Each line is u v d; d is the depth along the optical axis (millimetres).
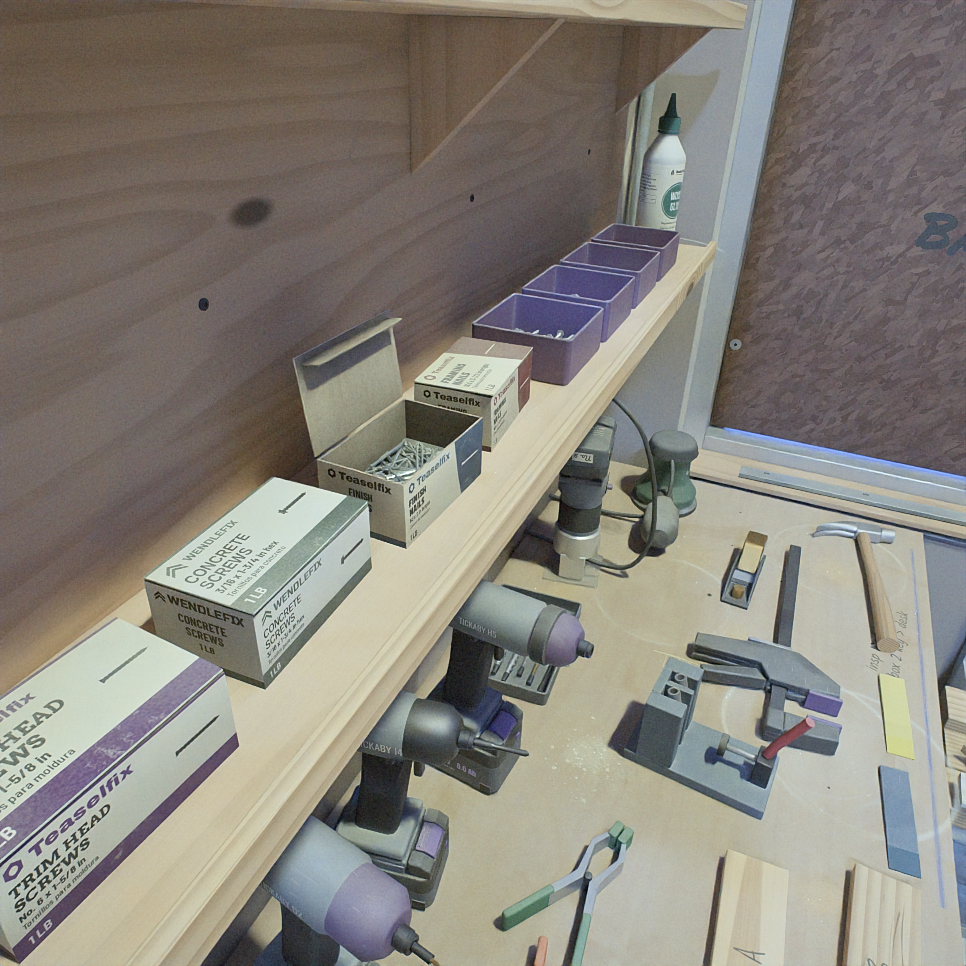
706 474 1646
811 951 748
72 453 411
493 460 640
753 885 784
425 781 902
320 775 369
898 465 1638
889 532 1345
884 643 1109
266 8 464
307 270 563
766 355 1641
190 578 408
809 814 880
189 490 502
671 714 869
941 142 1345
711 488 1503
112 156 391
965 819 1227
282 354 559
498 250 888
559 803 882
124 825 324
